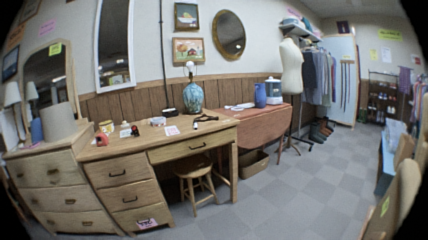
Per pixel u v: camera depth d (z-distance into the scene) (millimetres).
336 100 2219
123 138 712
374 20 1139
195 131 757
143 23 963
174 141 727
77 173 500
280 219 802
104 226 585
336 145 1602
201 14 1182
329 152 1494
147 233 747
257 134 1125
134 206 654
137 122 1039
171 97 1216
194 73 1277
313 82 1649
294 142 1982
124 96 1021
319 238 507
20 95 376
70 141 469
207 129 785
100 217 573
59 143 433
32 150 313
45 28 447
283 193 1069
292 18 1514
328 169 1189
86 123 807
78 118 770
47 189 365
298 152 1603
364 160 1047
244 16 1413
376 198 486
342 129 2054
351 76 1794
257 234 720
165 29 1066
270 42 1672
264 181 1288
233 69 1467
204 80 1334
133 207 651
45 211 316
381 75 1515
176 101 1244
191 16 1117
